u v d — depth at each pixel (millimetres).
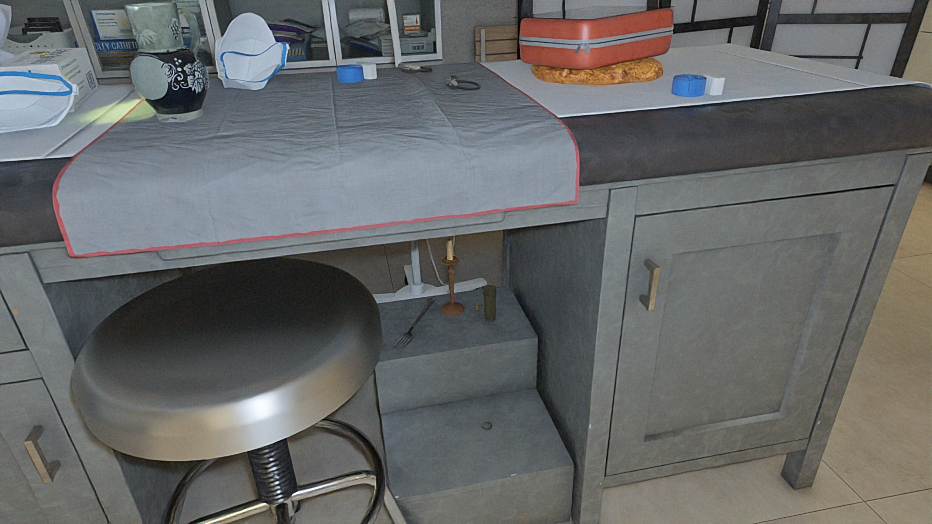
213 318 829
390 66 2348
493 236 2507
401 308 1441
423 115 886
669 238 934
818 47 1985
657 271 919
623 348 1022
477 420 1299
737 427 1185
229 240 741
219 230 732
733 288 1026
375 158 755
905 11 1864
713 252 980
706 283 1008
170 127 856
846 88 949
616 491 1326
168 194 707
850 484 1334
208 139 796
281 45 1103
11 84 894
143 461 1015
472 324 1371
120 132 837
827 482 1339
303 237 774
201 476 1400
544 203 814
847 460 1394
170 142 789
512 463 1189
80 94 997
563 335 1186
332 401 726
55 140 810
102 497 925
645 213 903
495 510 1195
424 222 802
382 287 2152
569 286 1114
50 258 746
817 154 882
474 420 1300
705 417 1168
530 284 1373
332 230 765
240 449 676
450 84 1023
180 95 860
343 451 1453
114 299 978
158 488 1066
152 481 1043
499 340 1312
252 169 729
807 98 916
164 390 689
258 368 725
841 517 1261
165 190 706
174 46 851
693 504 1292
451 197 779
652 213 914
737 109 877
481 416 1310
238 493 1352
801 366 1141
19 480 895
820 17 1941
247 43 1086
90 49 2112
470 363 1313
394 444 1244
